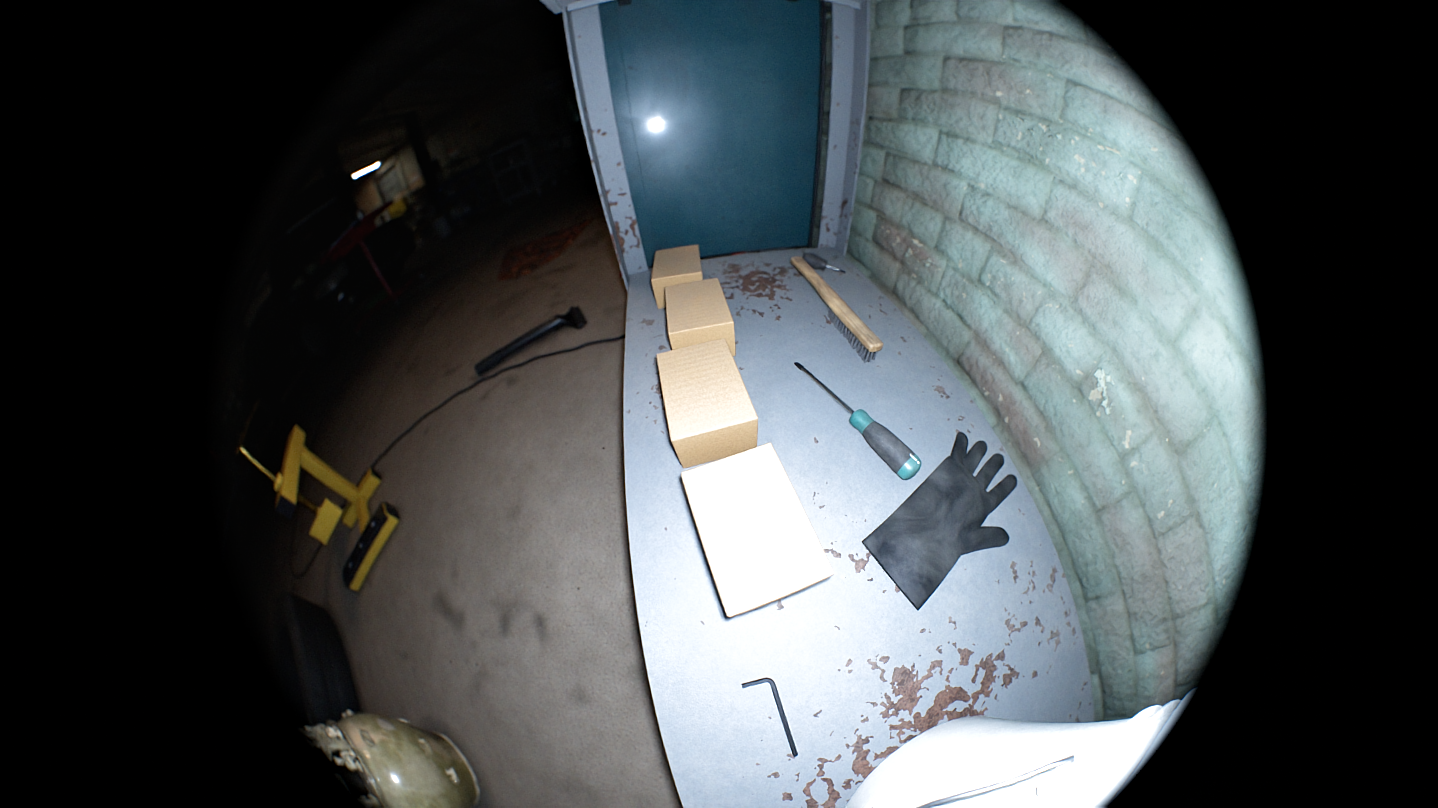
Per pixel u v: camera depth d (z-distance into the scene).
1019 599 0.207
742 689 0.200
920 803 0.069
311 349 1.101
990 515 0.267
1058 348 0.230
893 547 0.258
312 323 0.953
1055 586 0.201
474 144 4.928
